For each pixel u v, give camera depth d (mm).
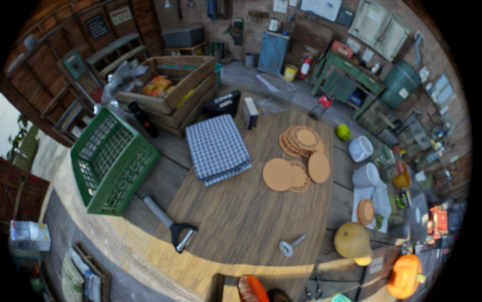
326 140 393
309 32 1099
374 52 760
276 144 382
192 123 409
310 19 924
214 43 2121
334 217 267
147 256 218
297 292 172
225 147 304
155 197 302
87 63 1004
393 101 792
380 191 258
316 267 204
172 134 394
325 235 246
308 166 322
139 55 1955
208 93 435
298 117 442
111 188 216
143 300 488
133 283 566
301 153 354
